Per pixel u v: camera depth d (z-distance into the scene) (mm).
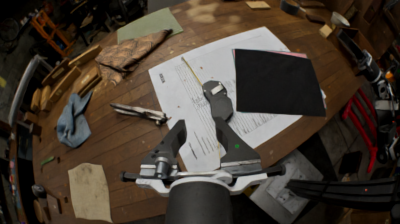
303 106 328
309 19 469
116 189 289
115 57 419
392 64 108
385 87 143
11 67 671
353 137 1030
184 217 80
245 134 319
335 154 1010
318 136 1103
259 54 400
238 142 155
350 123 1094
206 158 307
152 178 132
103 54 456
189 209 84
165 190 120
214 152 311
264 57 394
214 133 326
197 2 552
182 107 356
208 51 419
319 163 1009
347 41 190
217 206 88
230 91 362
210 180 106
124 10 1389
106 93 398
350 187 207
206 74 387
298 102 334
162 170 120
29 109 935
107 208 267
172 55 425
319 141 1084
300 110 325
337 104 322
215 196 95
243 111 338
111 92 397
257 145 308
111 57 423
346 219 657
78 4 1279
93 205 269
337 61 382
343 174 862
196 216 79
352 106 1161
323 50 404
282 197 566
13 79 757
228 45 423
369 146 839
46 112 406
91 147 335
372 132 911
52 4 1508
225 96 328
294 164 634
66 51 2129
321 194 308
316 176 588
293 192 513
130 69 411
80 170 308
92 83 400
